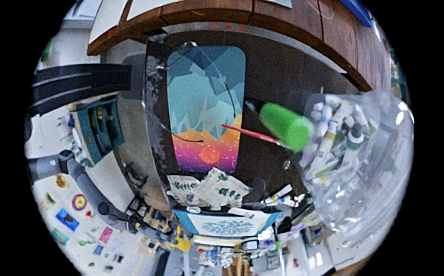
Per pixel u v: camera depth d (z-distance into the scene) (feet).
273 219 1.120
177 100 0.574
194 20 0.390
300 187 0.842
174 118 0.621
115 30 0.278
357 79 0.343
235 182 0.795
